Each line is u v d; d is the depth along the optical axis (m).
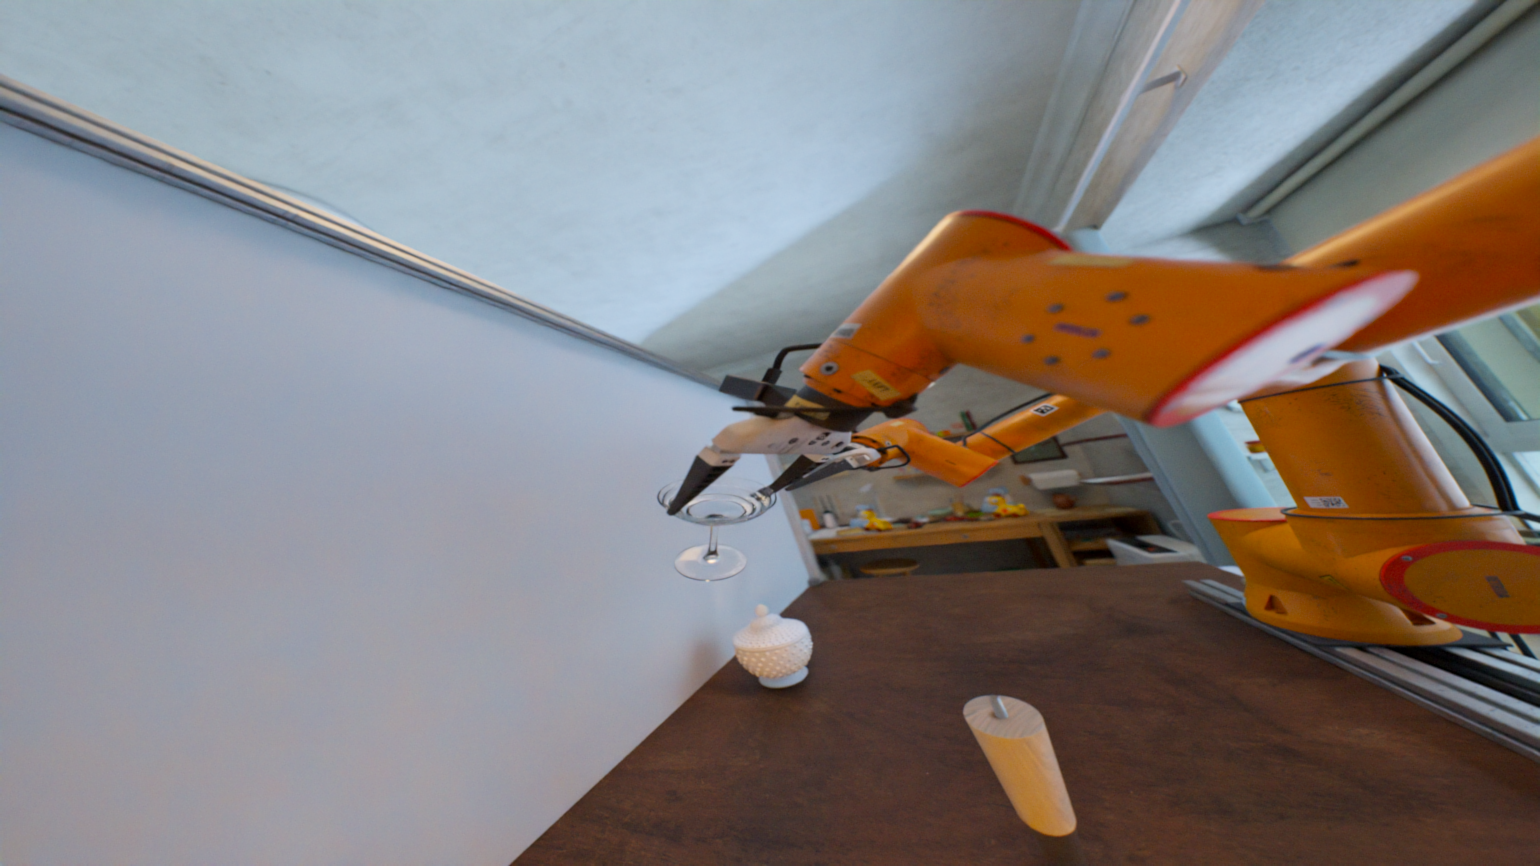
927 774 0.349
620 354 0.737
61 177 0.259
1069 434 2.106
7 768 0.179
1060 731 0.380
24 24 0.656
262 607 0.259
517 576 0.410
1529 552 0.296
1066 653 0.527
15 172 0.244
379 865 0.258
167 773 0.210
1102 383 0.135
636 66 0.841
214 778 0.221
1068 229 1.348
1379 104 0.833
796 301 1.989
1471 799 0.263
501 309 0.534
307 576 0.282
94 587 0.213
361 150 0.940
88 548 0.216
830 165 1.172
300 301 0.344
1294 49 0.702
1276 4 0.623
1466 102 0.751
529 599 0.411
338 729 0.266
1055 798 0.244
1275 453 0.397
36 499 0.209
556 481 0.499
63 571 0.208
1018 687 0.463
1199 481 1.085
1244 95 0.785
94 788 0.193
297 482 0.297
